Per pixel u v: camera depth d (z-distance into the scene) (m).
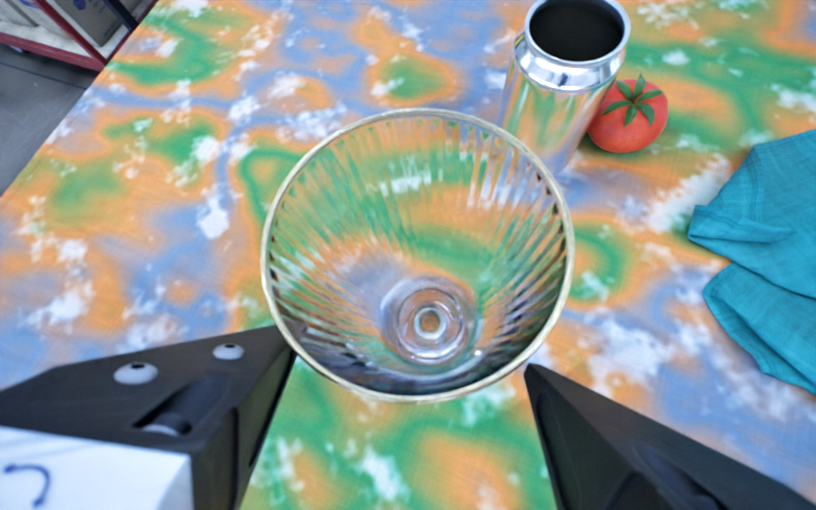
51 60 1.713
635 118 0.283
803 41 0.339
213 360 0.076
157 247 0.334
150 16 0.436
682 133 0.321
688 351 0.265
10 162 1.535
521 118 0.255
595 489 0.074
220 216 0.338
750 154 0.295
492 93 0.354
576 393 0.096
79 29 1.392
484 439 0.259
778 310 0.263
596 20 0.239
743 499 0.062
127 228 0.343
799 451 0.239
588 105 0.232
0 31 1.557
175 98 0.390
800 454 0.239
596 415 0.085
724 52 0.344
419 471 0.256
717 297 0.270
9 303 0.329
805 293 0.263
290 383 0.284
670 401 0.255
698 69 0.340
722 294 0.269
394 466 0.259
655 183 0.308
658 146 0.319
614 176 0.314
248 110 0.375
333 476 0.260
